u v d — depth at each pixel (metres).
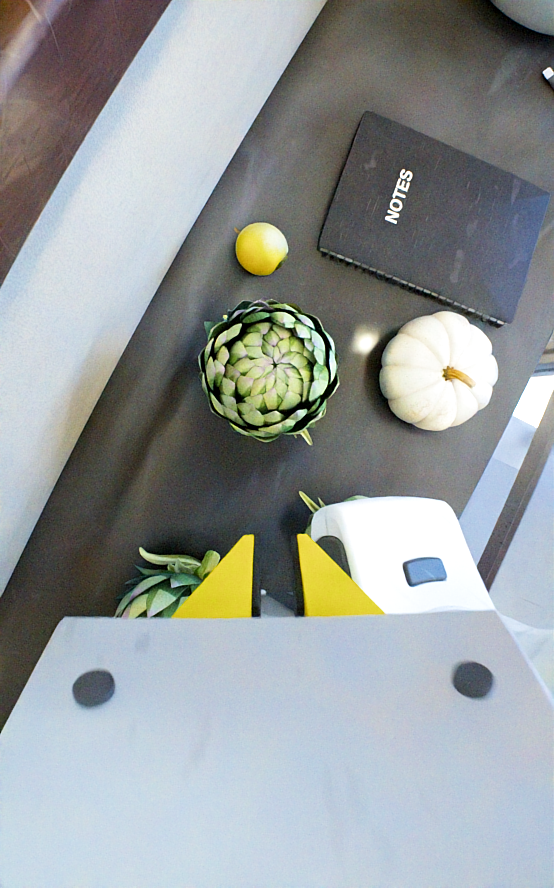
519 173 0.474
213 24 0.246
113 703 0.065
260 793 0.053
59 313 0.264
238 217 0.450
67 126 0.123
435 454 0.480
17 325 0.225
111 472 0.451
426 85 0.461
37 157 0.118
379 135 0.447
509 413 0.486
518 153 0.473
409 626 0.079
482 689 0.064
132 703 0.065
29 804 0.051
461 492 0.485
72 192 0.210
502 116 0.470
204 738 0.060
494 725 0.061
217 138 0.364
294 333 0.337
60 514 0.449
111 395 0.448
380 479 0.476
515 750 0.057
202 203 0.426
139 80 0.209
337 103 0.453
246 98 0.376
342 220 0.448
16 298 0.212
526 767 0.055
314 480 0.470
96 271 0.284
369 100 0.456
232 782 0.055
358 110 0.456
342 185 0.446
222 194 0.448
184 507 0.459
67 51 0.106
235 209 0.450
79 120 0.127
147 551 0.458
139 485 0.454
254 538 0.147
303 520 0.471
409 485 0.479
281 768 0.056
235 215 0.450
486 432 0.484
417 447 0.478
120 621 0.081
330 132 0.454
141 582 0.391
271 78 0.411
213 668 0.071
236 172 0.448
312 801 0.052
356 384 0.469
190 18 0.219
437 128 0.464
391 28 0.454
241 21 0.278
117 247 0.295
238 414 0.364
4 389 0.246
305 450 0.468
